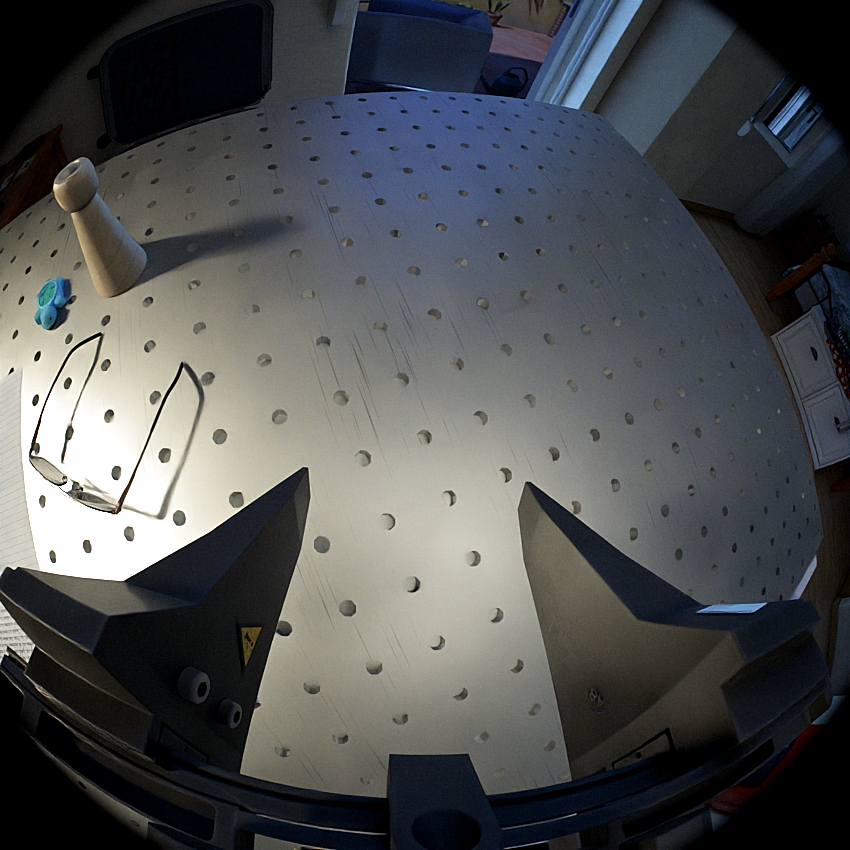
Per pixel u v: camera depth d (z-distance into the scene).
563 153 0.503
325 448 0.299
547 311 0.383
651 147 1.113
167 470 0.266
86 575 0.220
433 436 0.319
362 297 0.345
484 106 0.509
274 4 0.537
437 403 0.328
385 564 0.282
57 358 0.263
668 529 0.339
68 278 0.286
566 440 0.343
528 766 0.243
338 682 0.246
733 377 0.433
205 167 0.363
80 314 0.281
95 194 0.205
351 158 0.403
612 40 0.859
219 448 0.281
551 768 0.244
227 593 0.060
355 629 0.262
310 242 0.353
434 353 0.342
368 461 0.315
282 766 0.209
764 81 0.584
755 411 0.428
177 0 0.350
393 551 0.286
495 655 0.274
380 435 0.311
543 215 0.433
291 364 0.313
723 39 0.468
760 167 1.668
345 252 0.356
